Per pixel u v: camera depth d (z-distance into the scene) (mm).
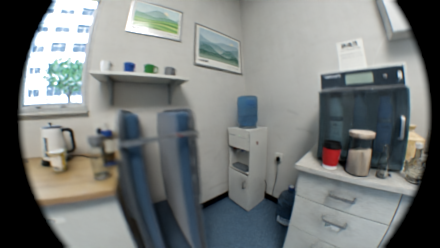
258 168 1240
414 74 360
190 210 466
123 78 697
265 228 926
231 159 1392
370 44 554
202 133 1234
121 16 708
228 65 1404
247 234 881
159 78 798
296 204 555
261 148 1256
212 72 1288
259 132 1223
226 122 1427
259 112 1438
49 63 455
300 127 1062
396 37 387
